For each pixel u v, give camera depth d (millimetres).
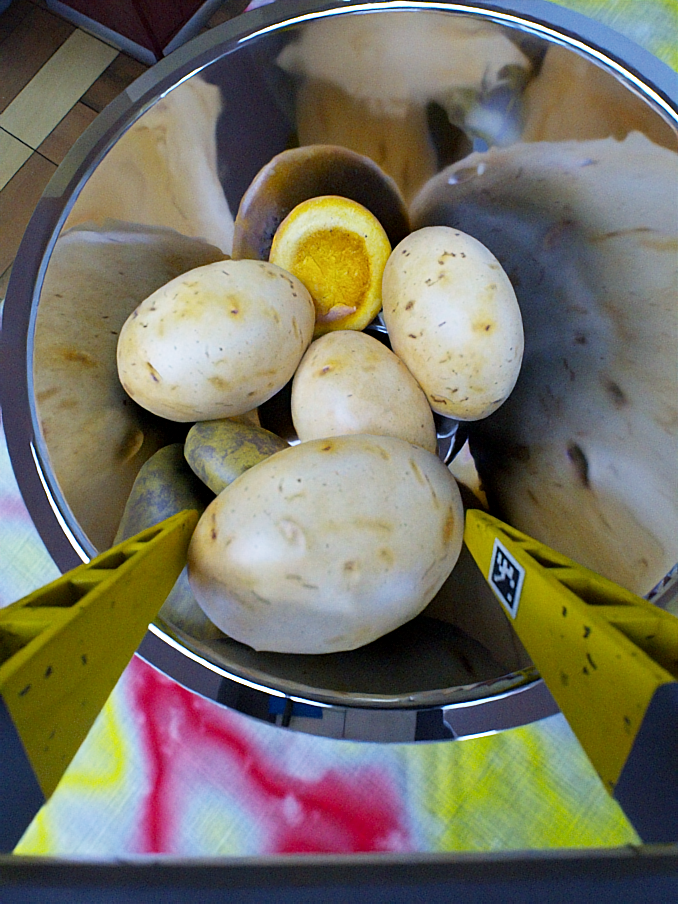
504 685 93
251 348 132
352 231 165
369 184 184
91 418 137
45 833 200
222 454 151
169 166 148
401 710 93
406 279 151
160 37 1341
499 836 180
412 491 96
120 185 139
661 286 129
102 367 147
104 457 136
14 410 115
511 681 93
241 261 143
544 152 145
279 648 91
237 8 1418
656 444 122
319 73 144
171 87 130
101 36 1462
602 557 115
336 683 101
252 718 96
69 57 1463
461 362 149
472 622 120
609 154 130
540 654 70
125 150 133
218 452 151
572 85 125
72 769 203
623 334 144
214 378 129
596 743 55
